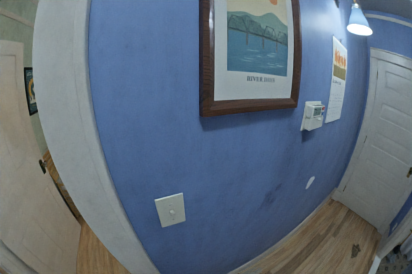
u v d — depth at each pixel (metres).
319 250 1.006
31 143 0.773
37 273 0.327
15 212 0.409
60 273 0.551
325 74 0.471
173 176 0.332
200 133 0.321
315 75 0.437
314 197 1.045
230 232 0.554
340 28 0.449
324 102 0.531
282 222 0.845
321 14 0.356
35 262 0.365
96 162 0.224
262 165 0.459
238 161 0.402
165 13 0.206
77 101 0.188
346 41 0.513
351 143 1.242
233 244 0.630
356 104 0.905
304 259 0.974
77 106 0.190
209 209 0.430
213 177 0.384
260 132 0.399
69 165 0.211
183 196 0.367
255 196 0.516
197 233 0.459
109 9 0.165
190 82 0.273
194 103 0.292
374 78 0.905
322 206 1.562
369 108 1.065
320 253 0.968
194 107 0.295
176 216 0.377
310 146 0.591
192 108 0.294
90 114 0.197
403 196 0.544
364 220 1.078
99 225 0.276
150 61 0.230
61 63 0.154
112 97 0.225
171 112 0.279
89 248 1.081
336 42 0.447
